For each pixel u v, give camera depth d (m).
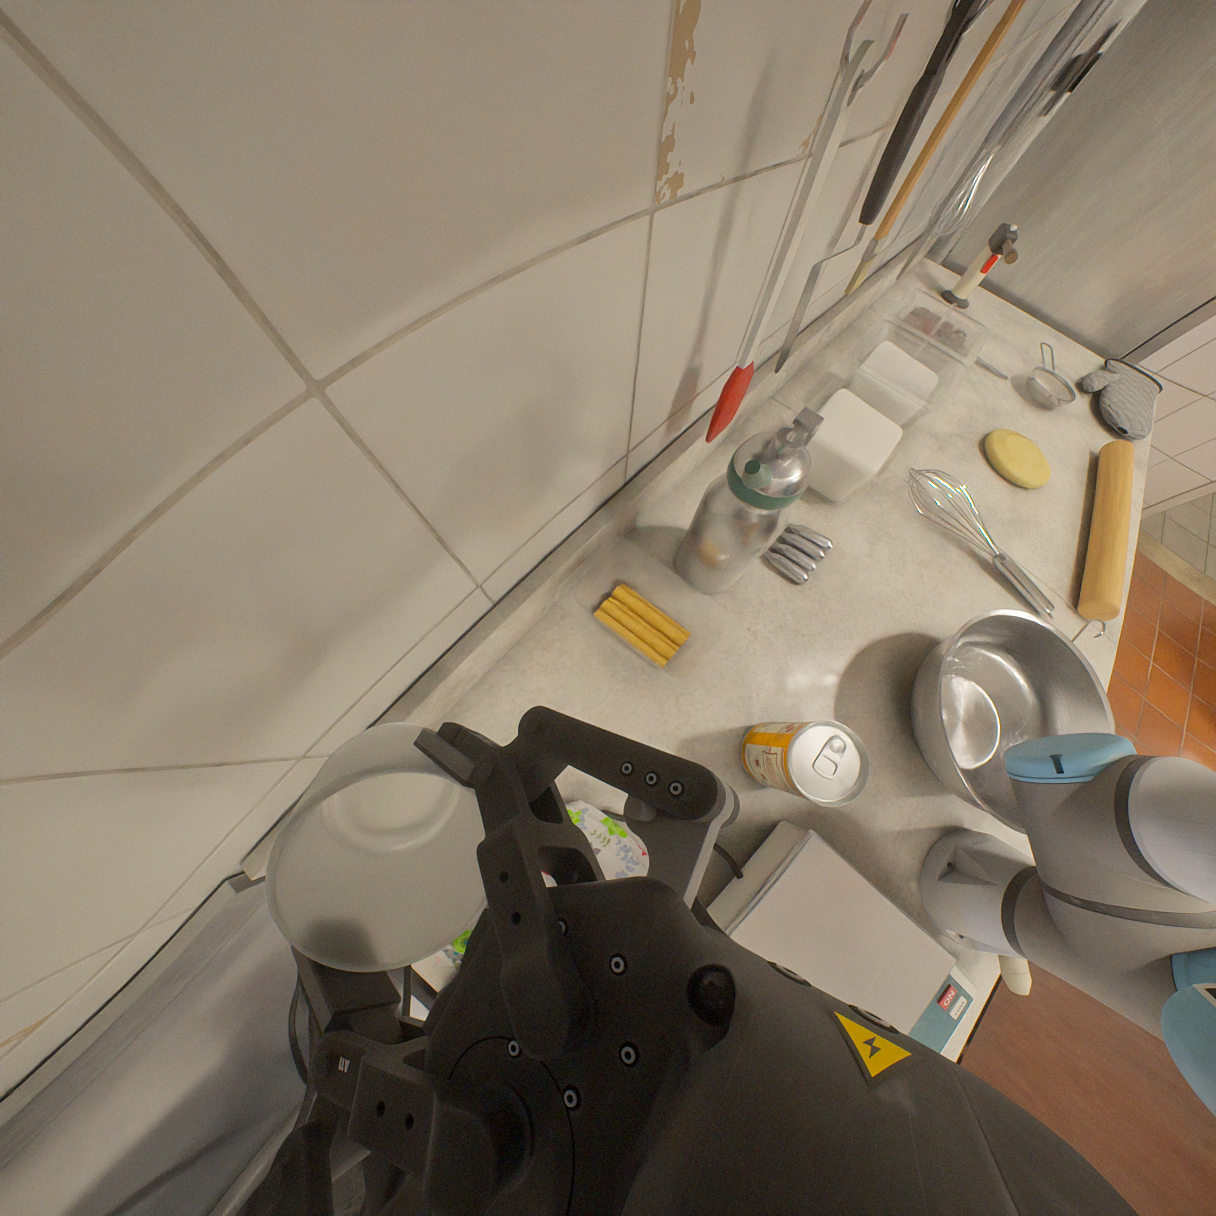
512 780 0.095
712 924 0.070
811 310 0.480
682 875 0.071
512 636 0.393
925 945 0.268
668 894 0.068
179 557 0.117
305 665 0.209
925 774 0.383
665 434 0.401
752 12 0.122
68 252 0.059
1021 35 0.348
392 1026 0.083
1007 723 0.394
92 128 0.055
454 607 0.305
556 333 0.187
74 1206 0.251
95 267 0.062
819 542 0.456
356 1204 0.190
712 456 0.513
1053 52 0.339
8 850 0.119
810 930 0.274
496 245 0.129
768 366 0.475
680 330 0.275
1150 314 0.610
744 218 0.224
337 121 0.072
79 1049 0.226
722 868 0.352
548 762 0.104
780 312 0.401
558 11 0.085
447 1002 0.070
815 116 0.189
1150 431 0.567
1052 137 0.547
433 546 0.233
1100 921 0.196
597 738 0.090
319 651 0.211
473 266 0.129
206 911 0.261
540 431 0.237
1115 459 0.508
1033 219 0.616
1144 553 1.568
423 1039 0.076
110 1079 0.270
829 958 0.266
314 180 0.077
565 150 0.115
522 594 0.360
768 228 0.254
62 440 0.073
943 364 0.470
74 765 0.122
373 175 0.085
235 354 0.093
